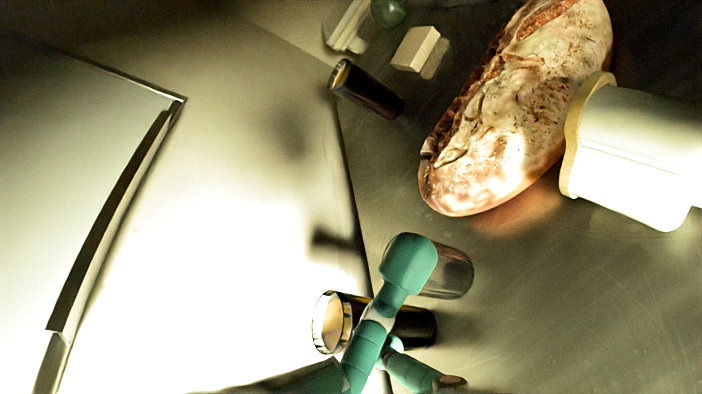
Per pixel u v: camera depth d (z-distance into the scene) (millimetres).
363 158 638
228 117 689
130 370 282
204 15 993
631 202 166
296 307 474
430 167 327
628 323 186
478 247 332
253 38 1111
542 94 232
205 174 537
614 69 244
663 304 169
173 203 456
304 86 1083
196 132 591
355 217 737
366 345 114
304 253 562
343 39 1028
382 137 596
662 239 182
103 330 289
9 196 287
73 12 573
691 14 183
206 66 776
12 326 223
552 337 232
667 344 158
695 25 180
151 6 812
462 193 293
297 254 550
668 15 201
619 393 173
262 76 936
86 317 285
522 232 291
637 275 191
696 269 156
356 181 632
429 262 124
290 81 1039
